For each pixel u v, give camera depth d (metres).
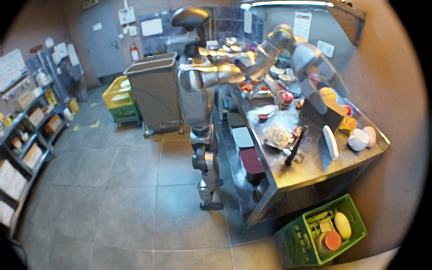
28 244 0.668
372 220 0.464
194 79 0.425
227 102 1.861
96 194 1.282
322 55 0.232
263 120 0.650
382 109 0.450
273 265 0.800
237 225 1.077
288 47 0.328
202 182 0.958
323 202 0.879
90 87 3.433
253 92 0.624
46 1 1.280
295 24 1.005
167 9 2.529
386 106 0.422
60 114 2.221
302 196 1.001
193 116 0.609
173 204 1.239
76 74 2.508
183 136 1.866
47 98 1.961
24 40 1.141
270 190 0.493
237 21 2.435
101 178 1.431
